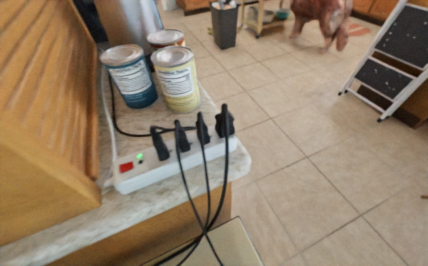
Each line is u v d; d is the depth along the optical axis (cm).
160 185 28.5
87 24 58.7
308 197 116.7
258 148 143.3
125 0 39.1
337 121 158.0
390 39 133.9
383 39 137.4
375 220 106.3
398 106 145.4
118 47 36.6
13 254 23.3
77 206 24.4
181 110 38.3
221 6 214.3
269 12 271.4
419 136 143.7
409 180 120.9
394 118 157.2
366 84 154.1
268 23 268.9
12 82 19.5
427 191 115.7
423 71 131.4
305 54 236.3
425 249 96.2
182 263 35.5
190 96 36.6
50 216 23.6
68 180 21.3
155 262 36.5
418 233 101.1
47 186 20.0
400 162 129.8
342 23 210.2
